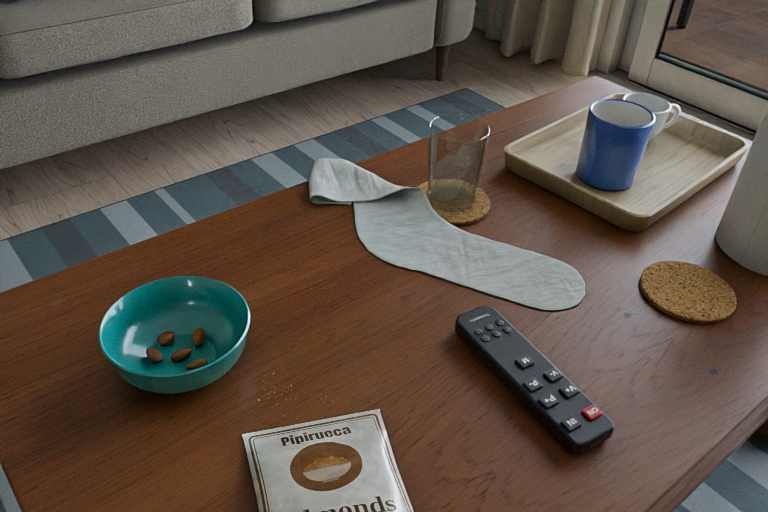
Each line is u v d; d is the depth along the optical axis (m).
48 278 0.736
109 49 1.421
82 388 0.621
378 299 0.733
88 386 0.623
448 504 0.545
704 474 0.911
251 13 1.598
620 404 0.633
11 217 1.541
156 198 1.614
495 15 2.400
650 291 0.753
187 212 1.575
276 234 0.816
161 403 0.611
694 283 0.767
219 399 0.618
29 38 1.316
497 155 0.988
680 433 0.610
